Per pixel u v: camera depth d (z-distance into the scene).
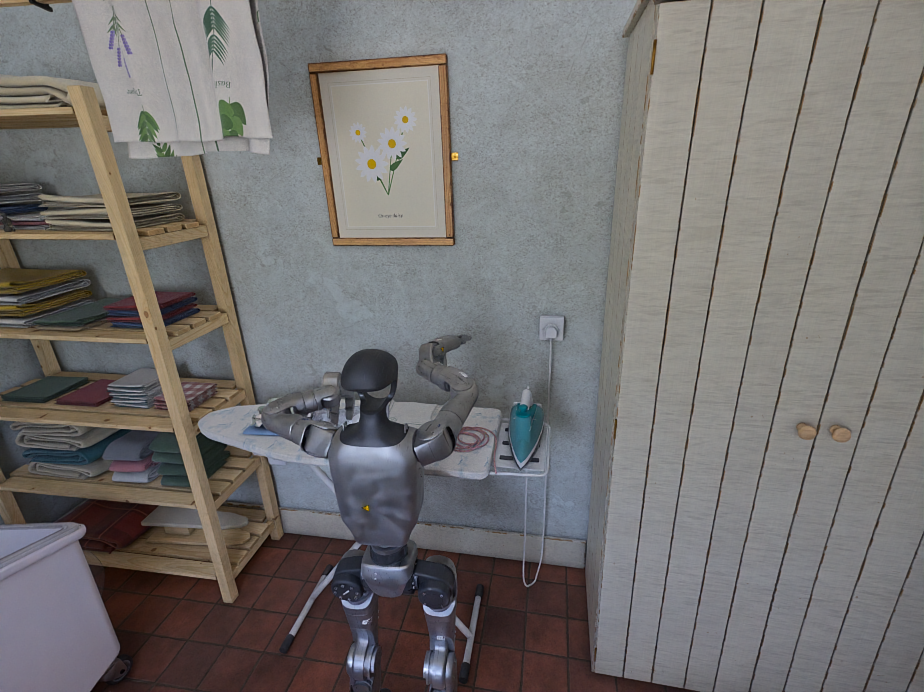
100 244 1.984
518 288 1.720
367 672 1.365
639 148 1.078
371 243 1.740
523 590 2.025
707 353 1.180
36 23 1.700
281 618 1.947
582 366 1.785
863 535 1.281
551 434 1.917
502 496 2.076
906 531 1.255
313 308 1.909
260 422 1.567
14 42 1.740
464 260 1.720
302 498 2.303
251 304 1.956
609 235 1.595
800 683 1.502
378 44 1.516
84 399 1.931
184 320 1.774
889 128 0.954
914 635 1.363
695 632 1.509
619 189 1.404
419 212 1.677
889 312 1.073
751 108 0.981
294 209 1.770
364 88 1.562
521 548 2.140
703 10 0.939
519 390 1.871
